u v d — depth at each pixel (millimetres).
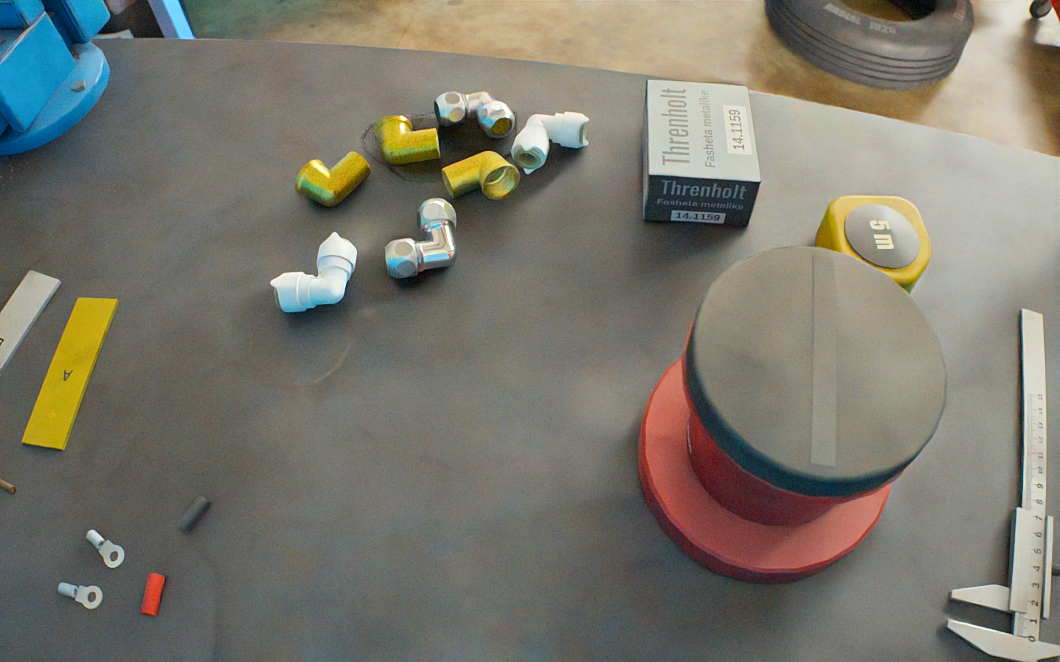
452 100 521
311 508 398
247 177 528
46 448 421
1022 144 1679
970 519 373
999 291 448
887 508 380
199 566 382
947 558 363
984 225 477
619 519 387
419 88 567
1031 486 375
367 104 560
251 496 402
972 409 407
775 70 1826
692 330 309
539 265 473
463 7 2012
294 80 582
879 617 351
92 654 356
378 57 590
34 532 393
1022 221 478
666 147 461
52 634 361
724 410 288
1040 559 353
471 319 455
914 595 355
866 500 359
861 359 296
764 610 358
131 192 529
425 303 463
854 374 293
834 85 1794
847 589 360
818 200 492
